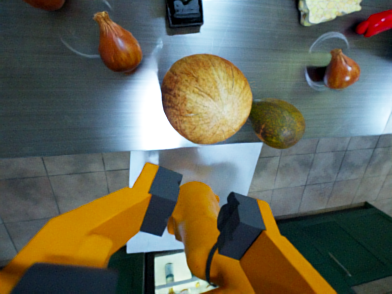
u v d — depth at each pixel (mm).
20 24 224
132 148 312
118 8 239
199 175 591
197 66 185
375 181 1959
